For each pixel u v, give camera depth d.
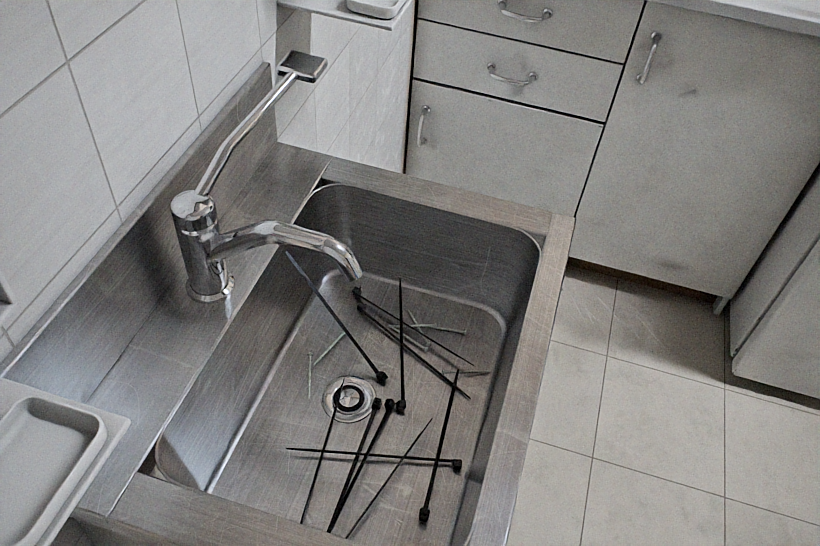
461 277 0.942
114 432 0.449
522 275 0.889
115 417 0.456
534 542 1.457
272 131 0.909
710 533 1.502
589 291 1.942
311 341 0.901
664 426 1.671
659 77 1.465
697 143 1.549
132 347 0.700
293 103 0.977
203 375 0.697
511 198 1.813
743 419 1.702
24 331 0.557
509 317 0.934
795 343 1.601
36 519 0.407
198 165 0.742
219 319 0.732
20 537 0.399
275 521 0.595
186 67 0.684
